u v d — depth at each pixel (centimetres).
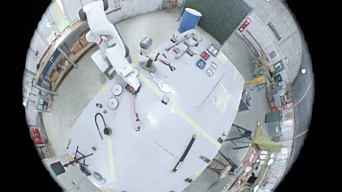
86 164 28.9
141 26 194.2
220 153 119.1
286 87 123.5
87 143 38.7
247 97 118.8
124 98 60.0
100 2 18.5
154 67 71.1
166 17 236.0
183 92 71.6
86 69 125.1
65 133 66.2
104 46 62.2
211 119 69.1
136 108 59.8
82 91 110.7
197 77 79.7
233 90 87.2
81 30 98.5
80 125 41.8
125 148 47.8
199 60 87.1
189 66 82.0
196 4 152.4
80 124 42.1
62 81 95.6
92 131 44.4
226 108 76.4
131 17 205.4
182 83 74.1
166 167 48.4
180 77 75.6
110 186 26.9
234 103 81.3
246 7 67.9
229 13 115.3
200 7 153.6
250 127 166.4
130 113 57.6
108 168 36.3
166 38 192.4
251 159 54.1
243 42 376.7
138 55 160.1
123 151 46.5
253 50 379.5
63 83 96.0
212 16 155.6
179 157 53.3
